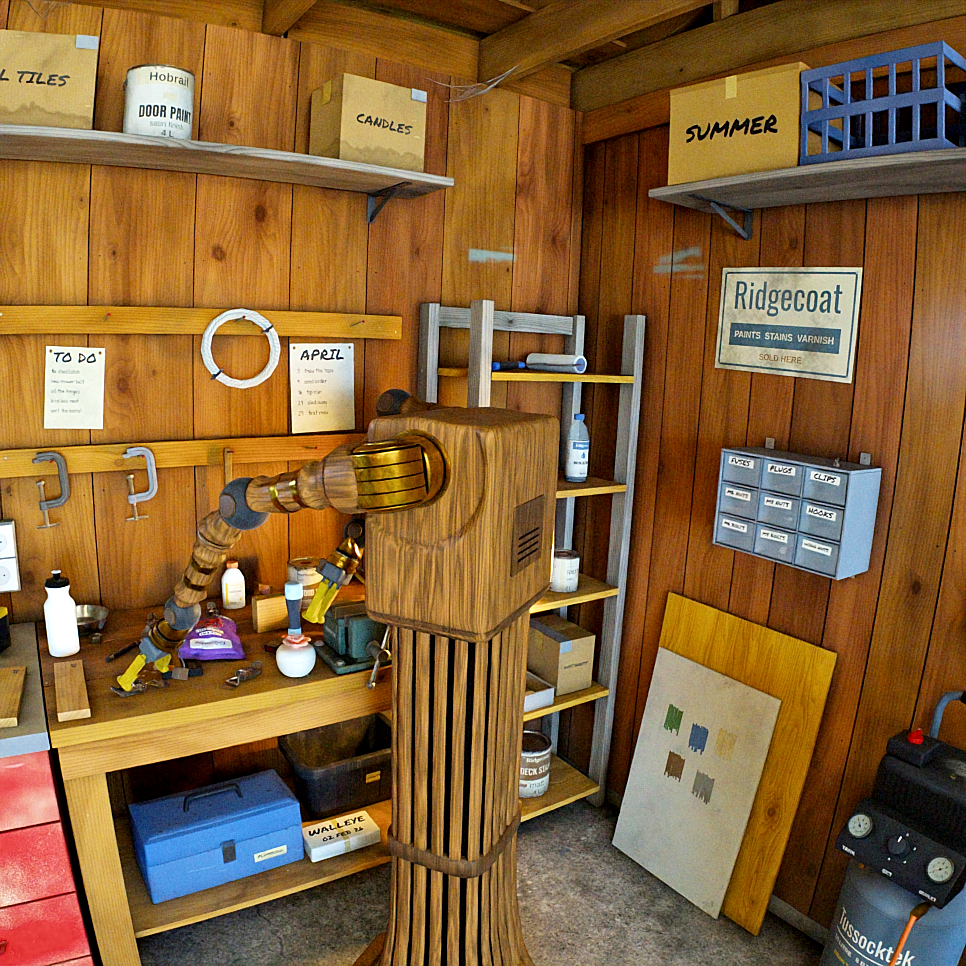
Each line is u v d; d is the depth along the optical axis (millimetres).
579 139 2541
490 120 2324
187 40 1754
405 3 2047
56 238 1682
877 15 1611
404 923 1397
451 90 2224
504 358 2526
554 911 2120
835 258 1817
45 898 1338
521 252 2488
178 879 1674
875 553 1793
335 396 2198
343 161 1797
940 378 1616
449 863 1318
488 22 2176
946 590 1636
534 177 2463
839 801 1898
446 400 2424
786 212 1923
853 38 1679
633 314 2445
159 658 1404
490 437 1121
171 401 1928
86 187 1697
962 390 1573
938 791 1333
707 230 2157
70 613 1612
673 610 2367
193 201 1859
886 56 1363
